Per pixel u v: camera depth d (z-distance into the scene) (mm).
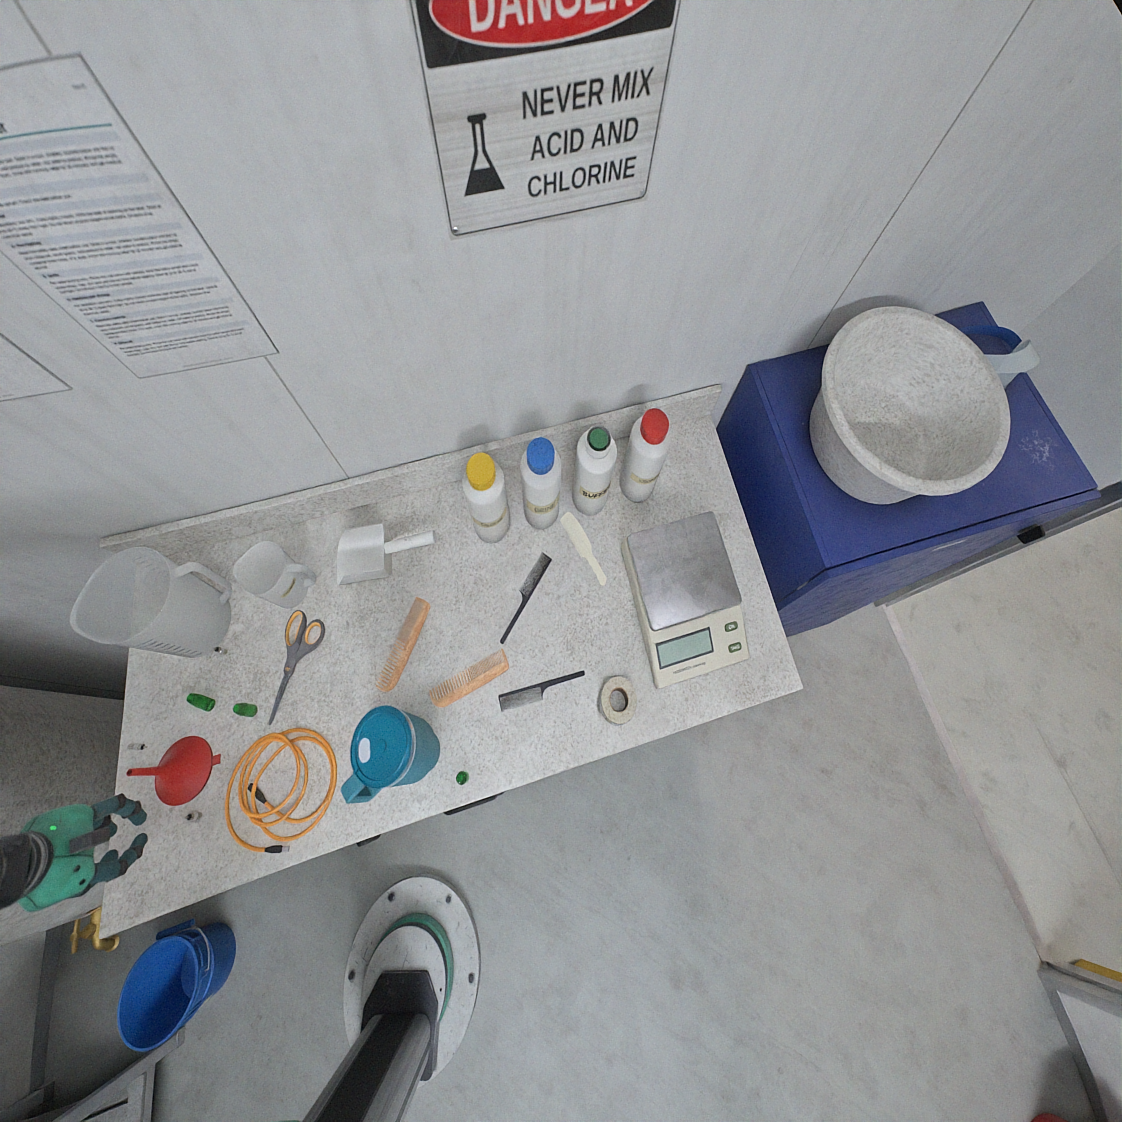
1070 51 684
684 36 526
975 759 1786
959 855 1689
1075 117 782
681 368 1009
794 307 949
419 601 997
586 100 543
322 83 474
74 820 587
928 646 1910
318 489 982
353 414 849
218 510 968
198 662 949
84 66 428
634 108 564
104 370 661
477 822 1673
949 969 1589
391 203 577
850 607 1529
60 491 821
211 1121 1430
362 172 543
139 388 696
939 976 1582
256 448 853
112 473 816
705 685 962
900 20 584
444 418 928
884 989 1565
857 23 571
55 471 784
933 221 871
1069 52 685
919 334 950
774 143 656
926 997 1564
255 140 497
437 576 1016
